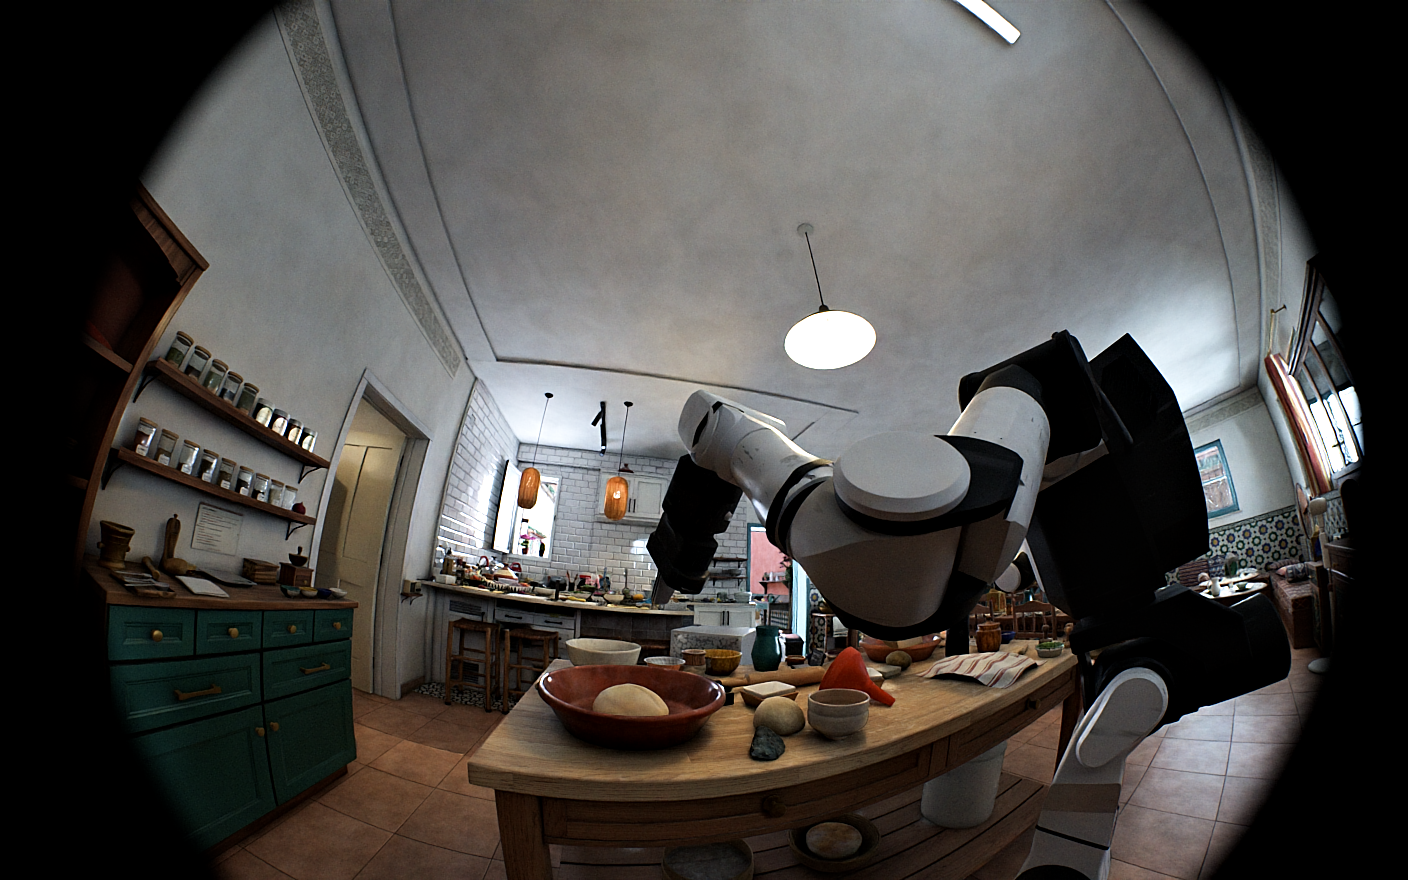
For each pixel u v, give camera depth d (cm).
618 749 49.6
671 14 59.1
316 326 94.0
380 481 202.8
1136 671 18.4
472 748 138.4
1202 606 13.8
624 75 83.4
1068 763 20.9
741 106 98.8
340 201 78.7
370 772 79.7
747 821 44.2
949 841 59.6
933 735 52.4
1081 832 15.0
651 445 472.0
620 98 93.7
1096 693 22.5
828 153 116.7
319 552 171.0
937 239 150.9
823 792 49.3
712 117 104.6
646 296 218.6
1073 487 29.1
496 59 64.3
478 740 150.1
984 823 61.9
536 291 207.1
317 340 97.1
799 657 128.6
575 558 454.0
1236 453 150.9
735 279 202.9
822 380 308.0
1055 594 30.9
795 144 114.7
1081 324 174.4
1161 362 171.4
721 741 56.8
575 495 480.1
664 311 233.0
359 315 122.6
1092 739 19.4
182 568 29.7
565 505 472.8
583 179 132.6
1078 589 27.4
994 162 95.9
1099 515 26.0
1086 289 143.7
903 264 174.2
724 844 75.4
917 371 278.3
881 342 248.5
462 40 51.0
